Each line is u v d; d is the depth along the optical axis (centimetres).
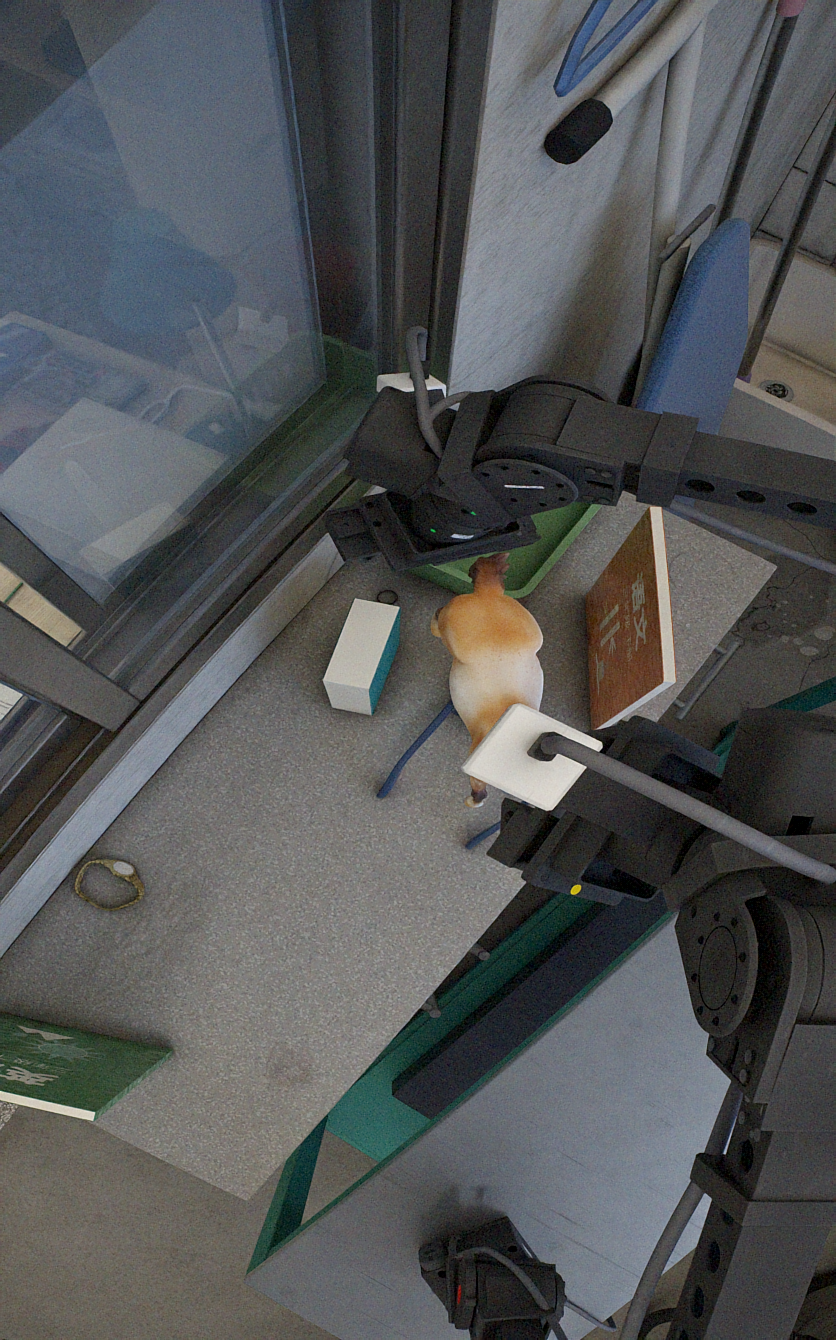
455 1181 87.0
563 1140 87.6
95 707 69.9
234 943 92.3
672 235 75.9
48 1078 71.0
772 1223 28.6
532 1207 86.8
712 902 31.1
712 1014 29.1
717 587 97.2
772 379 163.9
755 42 74.1
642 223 88.0
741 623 179.5
